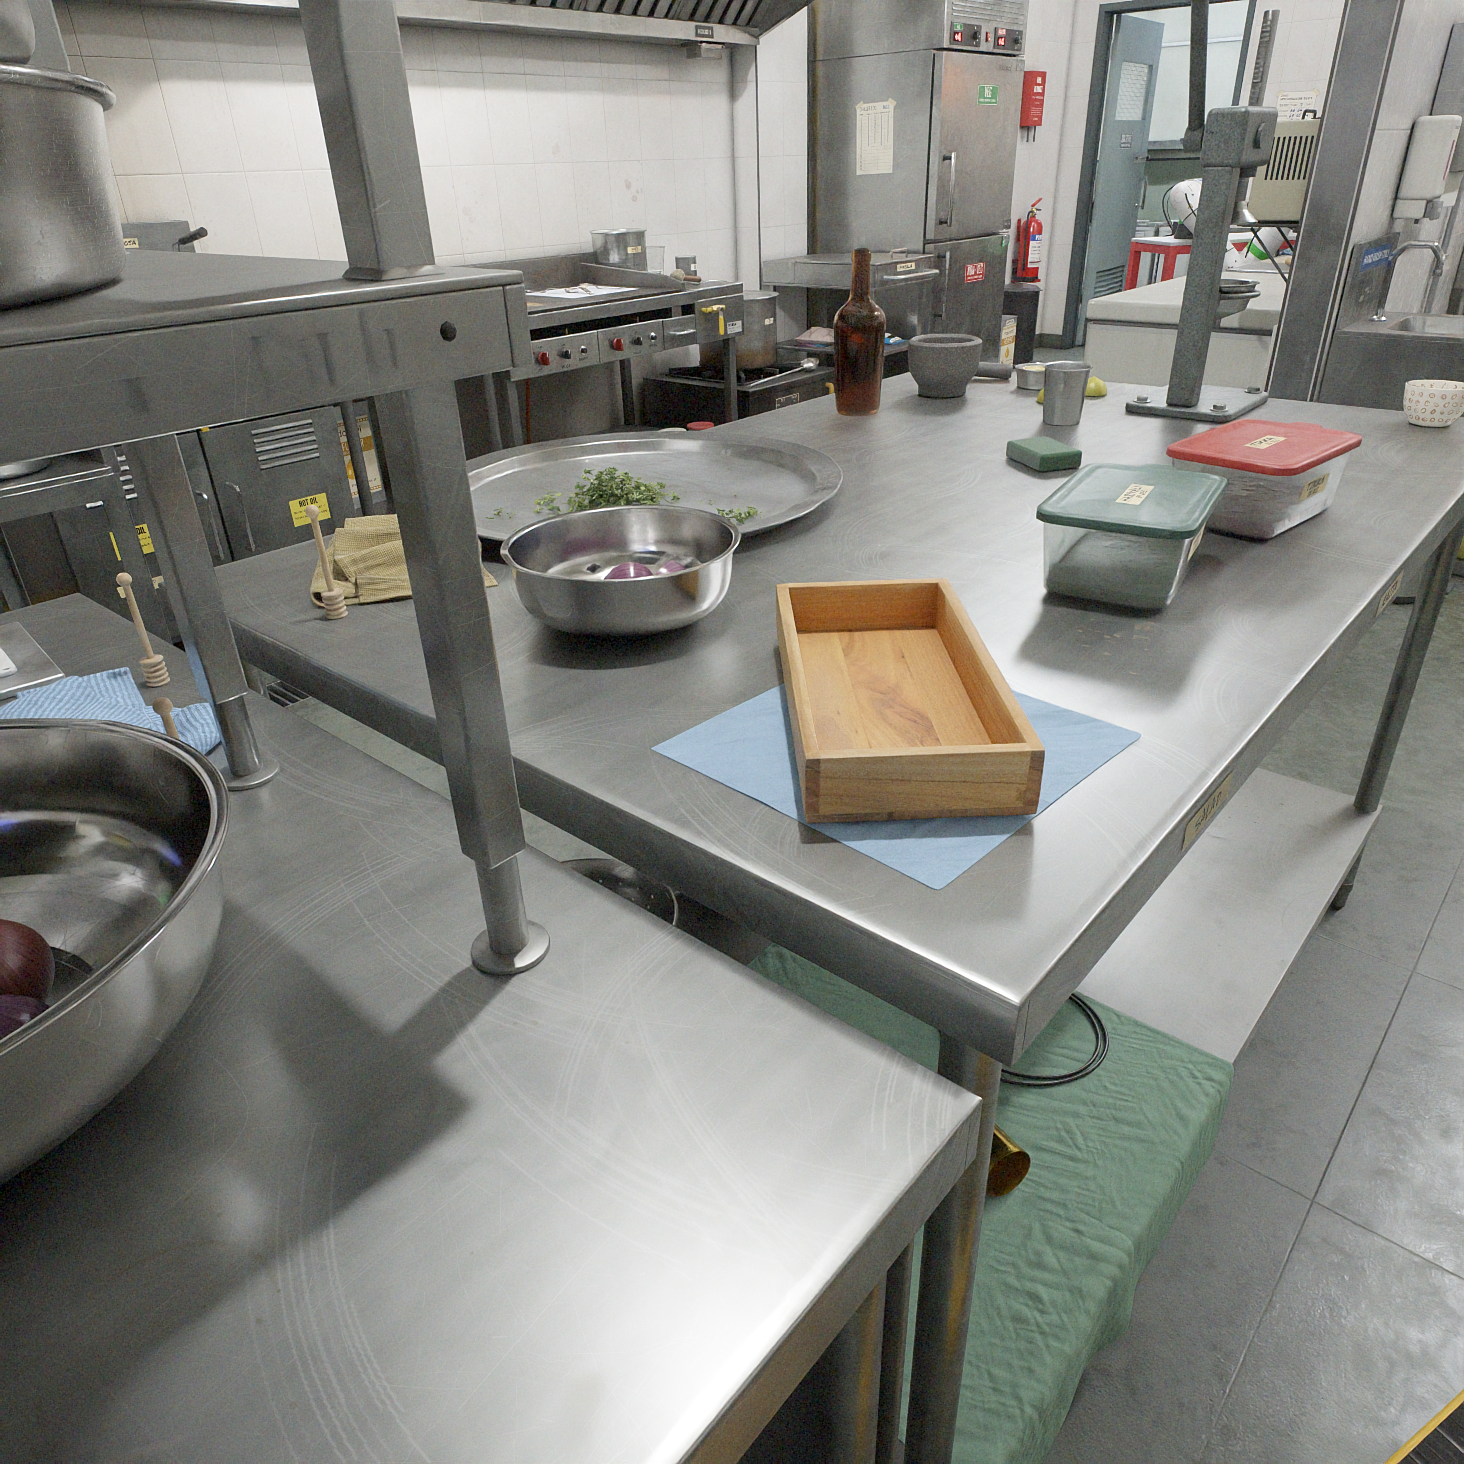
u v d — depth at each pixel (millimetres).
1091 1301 1090
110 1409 406
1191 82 1513
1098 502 995
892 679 834
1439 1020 1723
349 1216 478
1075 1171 1232
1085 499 1005
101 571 2692
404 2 3386
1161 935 1598
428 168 3823
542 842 2256
